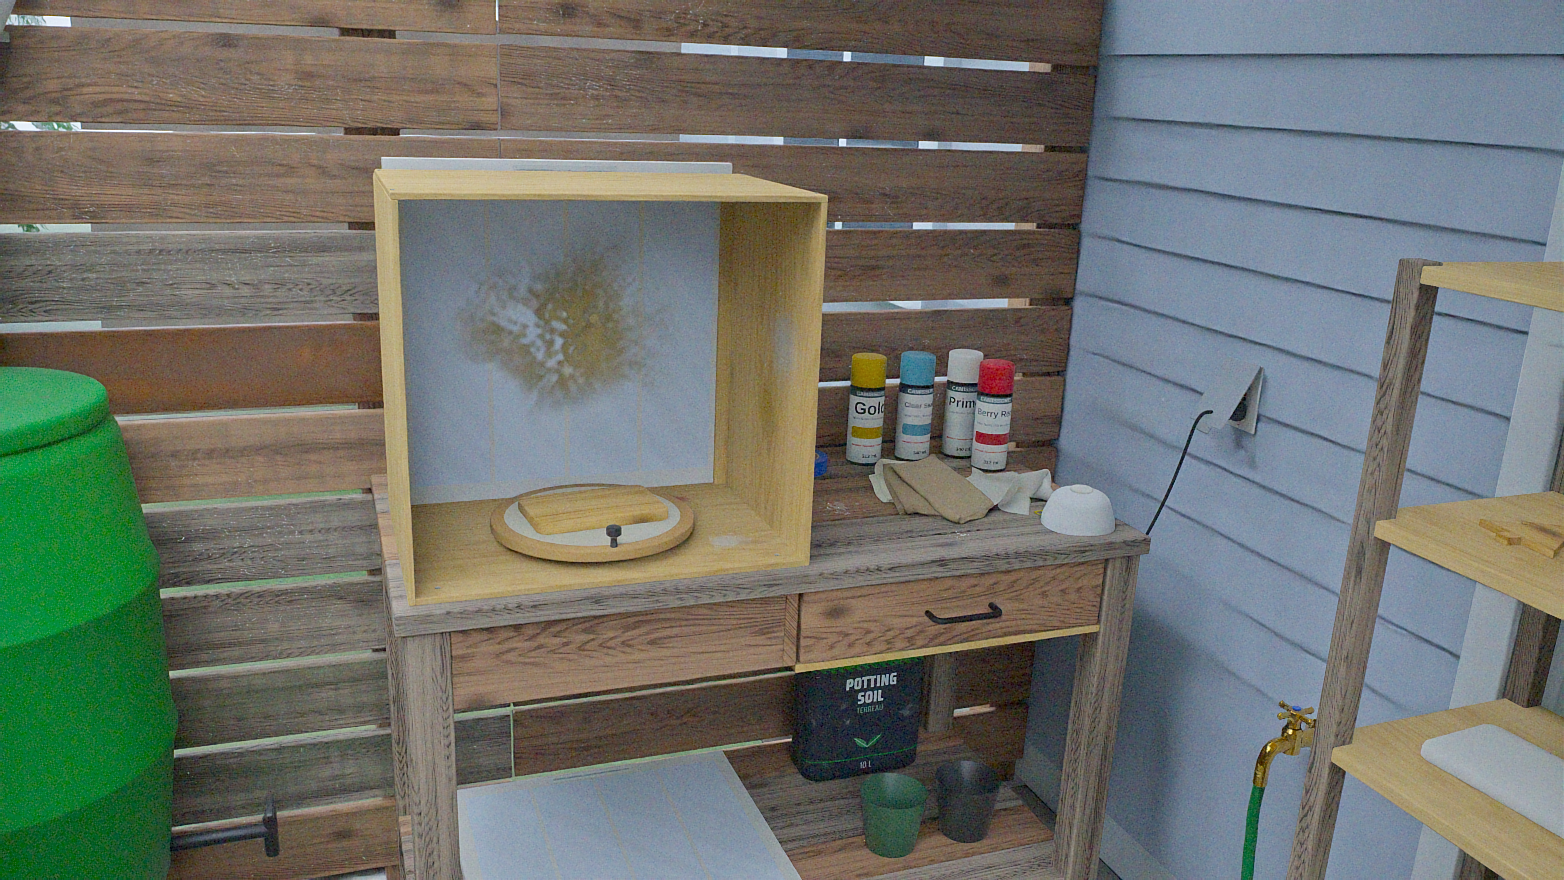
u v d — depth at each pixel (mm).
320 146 1939
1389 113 1752
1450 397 1682
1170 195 2229
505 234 1867
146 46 1815
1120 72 2340
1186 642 2264
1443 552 1256
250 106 1888
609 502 1831
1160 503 2313
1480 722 1485
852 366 2236
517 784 2305
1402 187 1741
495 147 2035
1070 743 2093
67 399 1625
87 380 1732
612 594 1657
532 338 1926
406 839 2160
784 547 1825
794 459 1791
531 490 1995
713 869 2079
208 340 1959
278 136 1914
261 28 4434
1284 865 2049
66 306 1872
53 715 1576
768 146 2201
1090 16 2356
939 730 2612
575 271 1920
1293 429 1980
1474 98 1622
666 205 1943
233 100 1877
